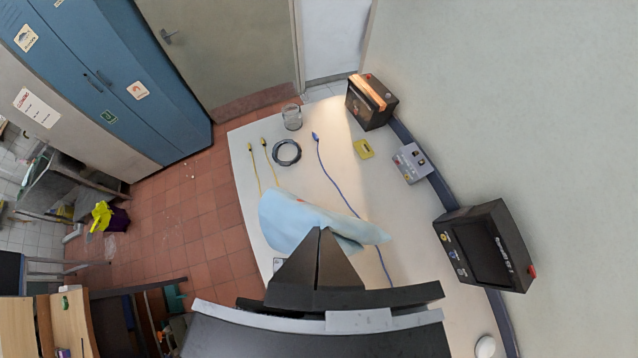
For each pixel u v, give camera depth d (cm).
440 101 33.5
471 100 25.7
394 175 46.8
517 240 18.6
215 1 67.9
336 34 133.6
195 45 85.8
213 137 152.9
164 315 79.1
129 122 77.3
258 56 117.9
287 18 98.7
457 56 24.1
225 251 106.7
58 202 91.9
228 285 95.8
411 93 41.5
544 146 14.1
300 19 105.8
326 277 5.9
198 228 113.4
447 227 33.8
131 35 47.4
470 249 27.4
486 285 22.8
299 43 124.7
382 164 48.5
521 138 18.0
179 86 100.7
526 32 10.2
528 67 12.6
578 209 9.0
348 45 149.4
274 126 55.3
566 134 10.0
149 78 65.6
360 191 44.8
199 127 123.3
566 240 10.7
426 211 41.6
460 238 30.1
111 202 119.1
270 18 94.0
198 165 139.0
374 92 44.8
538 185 16.2
